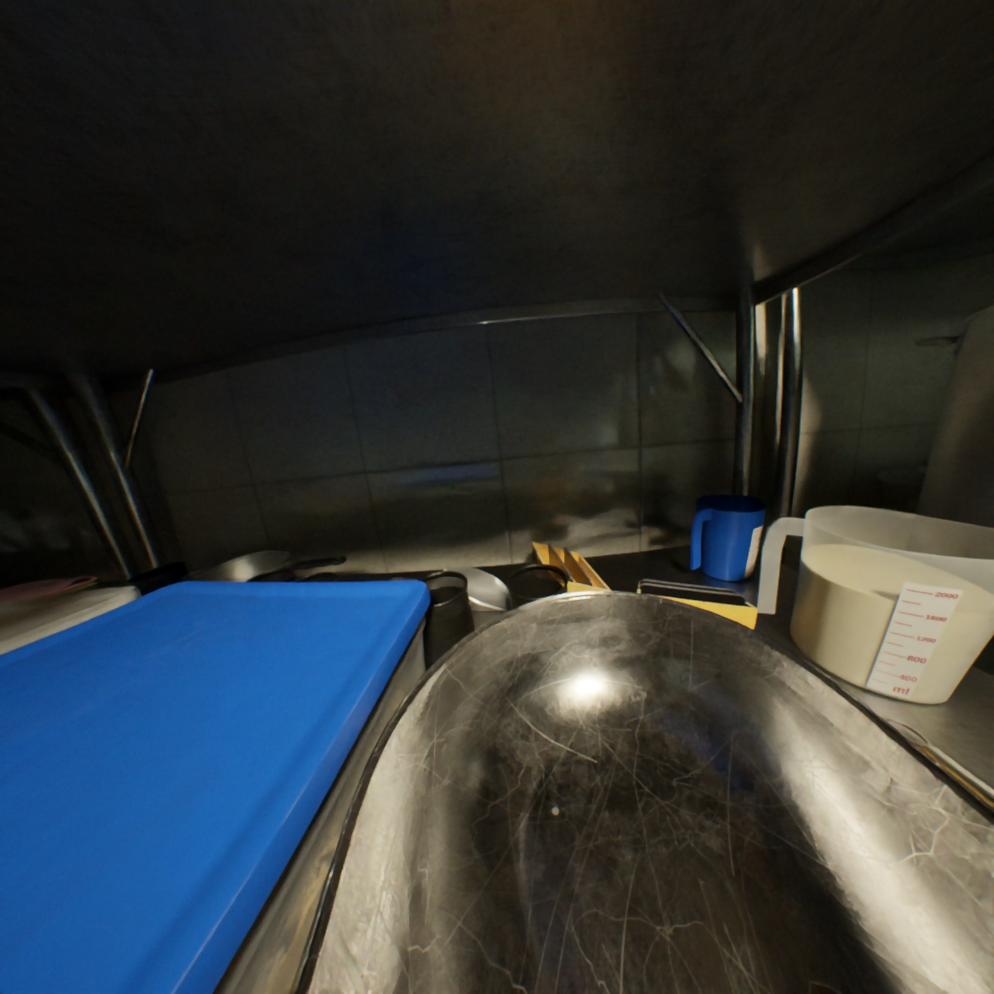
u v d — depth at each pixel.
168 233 0.214
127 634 0.224
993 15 0.155
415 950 0.112
